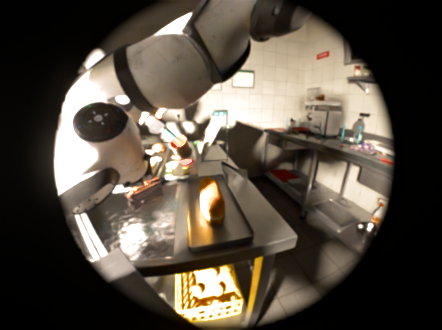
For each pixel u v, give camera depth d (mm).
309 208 1505
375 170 836
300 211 1616
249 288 954
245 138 2260
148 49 163
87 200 181
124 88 173
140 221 380
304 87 2230
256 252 314
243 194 512
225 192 522
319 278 964
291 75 2126
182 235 341
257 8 139
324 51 1745
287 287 937
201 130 2071
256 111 2172
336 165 1814
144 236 332
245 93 2057
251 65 1958
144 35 1556
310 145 1384
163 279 809
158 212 419
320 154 2067
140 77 170
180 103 208
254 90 2072
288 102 2246
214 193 419
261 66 1991
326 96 1855
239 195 506
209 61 186
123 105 473
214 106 2014
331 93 1772
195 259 282
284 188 1924
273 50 1956
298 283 955
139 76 169
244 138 2256
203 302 689
